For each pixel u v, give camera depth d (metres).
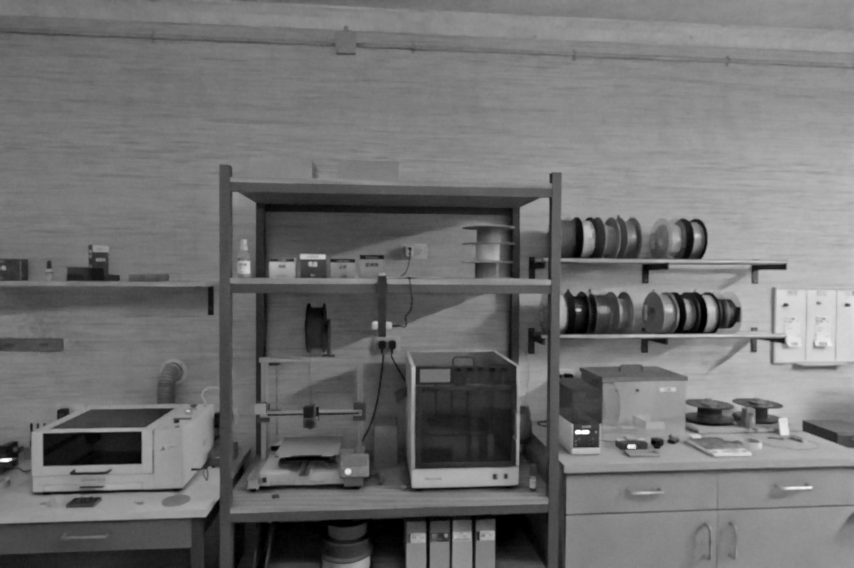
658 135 2.598
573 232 2.348
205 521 1.929
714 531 2.037
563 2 2.345
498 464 2.018
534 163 2.549
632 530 2.010
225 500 1.859
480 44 2.516
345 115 2.469
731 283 2.645
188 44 2.404
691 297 2.449
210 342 2.438
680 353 2.629
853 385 2.710
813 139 2.667
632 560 2.012
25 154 2.355
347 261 1.955
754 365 2.663
